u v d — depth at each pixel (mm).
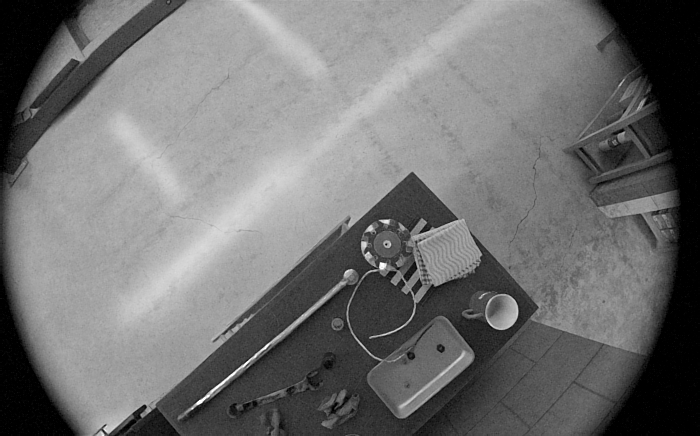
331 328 734
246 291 1662
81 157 1754
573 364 890
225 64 1826
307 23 1861
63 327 1626
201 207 1717
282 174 1741
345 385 717
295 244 1693
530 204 1724
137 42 1852
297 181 1736
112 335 1626
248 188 1731
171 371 1605
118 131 1774
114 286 1660
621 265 1681
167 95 1801
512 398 984
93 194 1726
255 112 1786
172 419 703
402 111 1789
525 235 1702
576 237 1701
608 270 1678
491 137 1772
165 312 1645
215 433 700
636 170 1388
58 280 1661
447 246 738
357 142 1765
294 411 709
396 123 1780
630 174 1476
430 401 712
